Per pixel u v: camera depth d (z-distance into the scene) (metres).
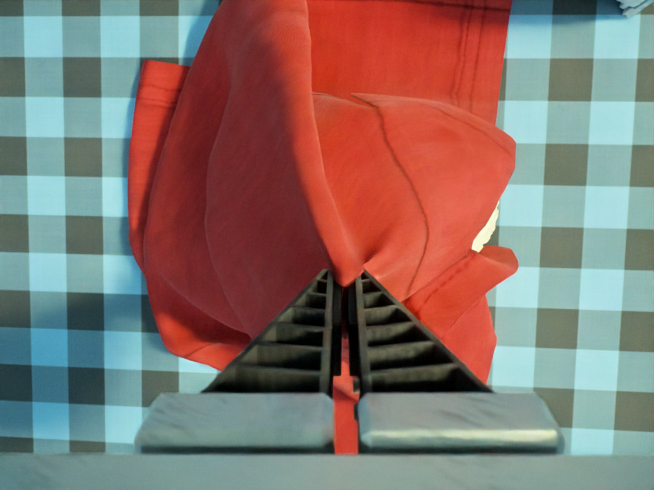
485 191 0.193
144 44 0.263
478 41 0.250
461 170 0.188
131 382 0.277
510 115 0.254
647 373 0.258
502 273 0.190
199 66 0.247
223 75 0.243
